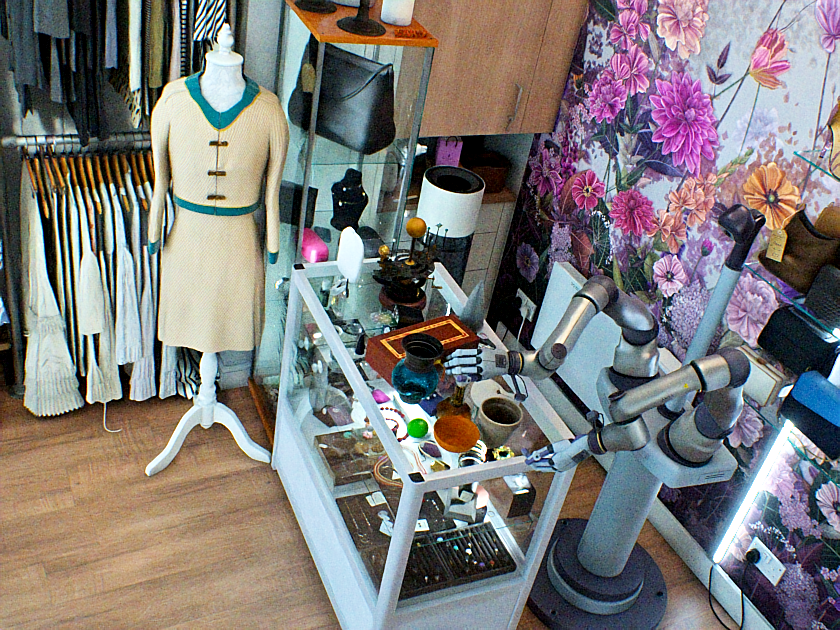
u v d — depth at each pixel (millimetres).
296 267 2852
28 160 2919
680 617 3136
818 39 2573
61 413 3380
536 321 4008
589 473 3665
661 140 3181
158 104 2577
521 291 4069
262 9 2830
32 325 3077
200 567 2931
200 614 2787
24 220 3142
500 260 4195
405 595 2522
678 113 3091
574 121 3586
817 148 2628
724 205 2969
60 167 3038
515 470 2313
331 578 2850
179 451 3337
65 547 2892
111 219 2982
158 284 3244
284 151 2680
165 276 2876
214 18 2673
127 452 3283
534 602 3015
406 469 2201
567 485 2452
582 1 3405
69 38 2583
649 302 3350
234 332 2980
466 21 3217
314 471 2880
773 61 2720
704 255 3078
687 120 3060
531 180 3895
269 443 3461
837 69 2534
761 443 2969
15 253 3426
